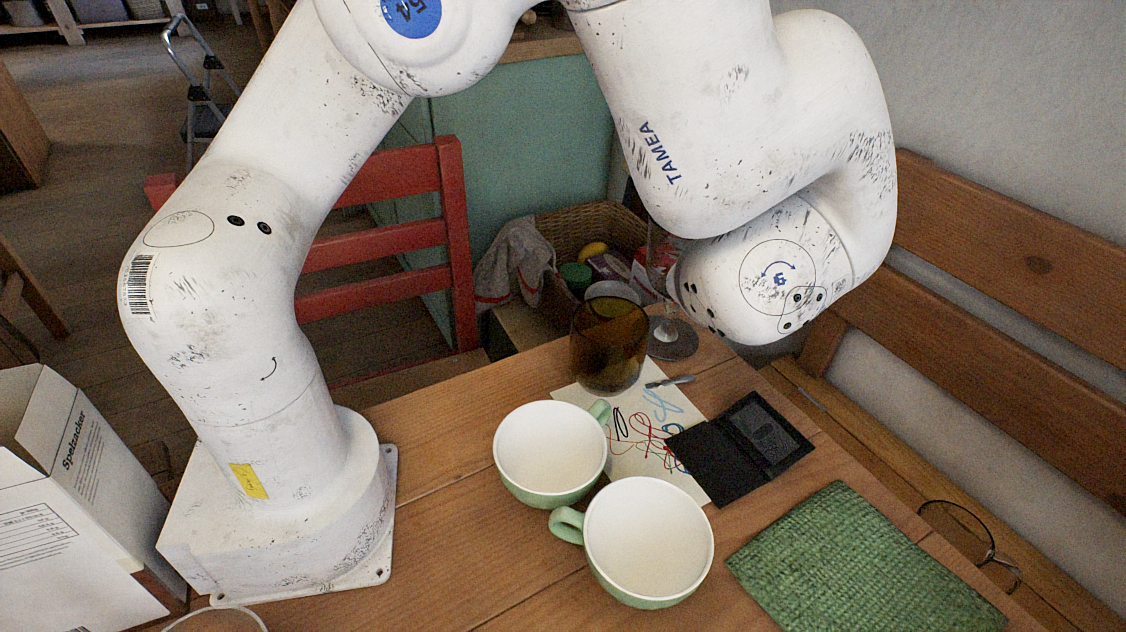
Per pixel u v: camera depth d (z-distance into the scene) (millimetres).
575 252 1251
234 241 285
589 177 1410
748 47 220
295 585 407
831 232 307
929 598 425
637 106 238
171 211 289
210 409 308
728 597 428
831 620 410
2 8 3548
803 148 251
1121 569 698
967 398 756
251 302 285
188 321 266
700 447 526
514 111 1194
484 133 1189
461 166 804
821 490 497
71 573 334
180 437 1404
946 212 706
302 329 1724
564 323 1036
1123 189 588
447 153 783
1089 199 615
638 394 581
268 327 296
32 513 296
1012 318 719
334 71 321
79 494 307
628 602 380
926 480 856
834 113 247
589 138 1338
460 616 409
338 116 339
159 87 3229
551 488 485
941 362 772
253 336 290
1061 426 667
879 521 469
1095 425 636
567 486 487
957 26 673
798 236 306
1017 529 797
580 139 1326
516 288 1192
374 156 750
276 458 347
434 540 453
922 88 728
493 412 556
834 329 938
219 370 289
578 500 450
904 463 878
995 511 817
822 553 449
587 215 1212
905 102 752
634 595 369
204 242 274
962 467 841
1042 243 627
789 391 986
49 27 3637
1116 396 648
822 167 266
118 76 3339
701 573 385
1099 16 564
